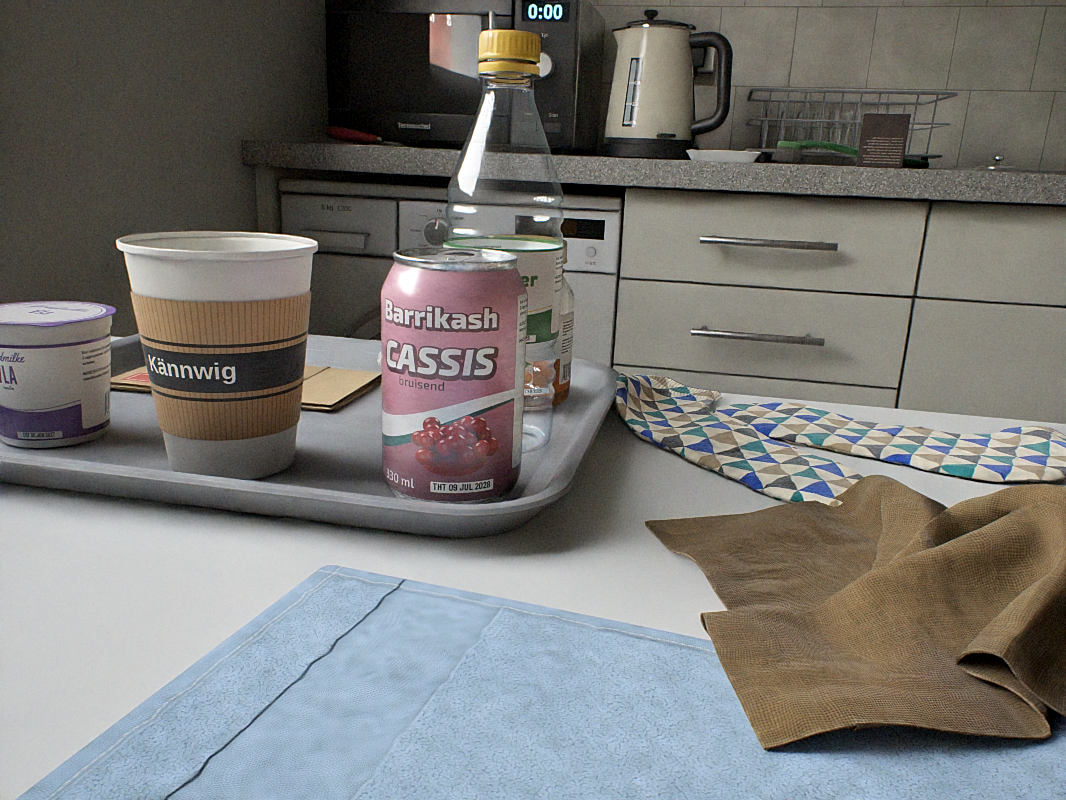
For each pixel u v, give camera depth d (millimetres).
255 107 1536
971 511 356
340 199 1522
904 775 249
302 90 1696
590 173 1362
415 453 390
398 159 1418
